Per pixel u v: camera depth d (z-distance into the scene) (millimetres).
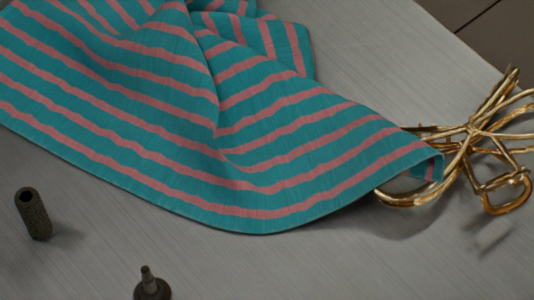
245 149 512
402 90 534
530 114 525
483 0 1724
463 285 477
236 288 478
